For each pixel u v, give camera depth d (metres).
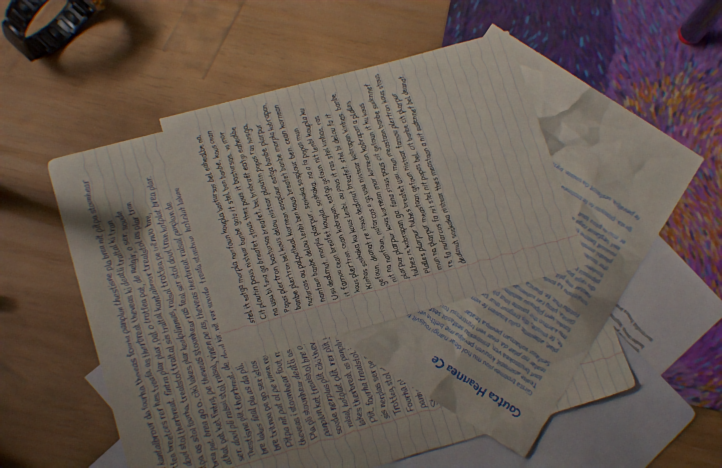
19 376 0.743
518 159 0.798
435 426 0.758
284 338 0.760
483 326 0.772
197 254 0.768
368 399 0.758
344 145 0.791
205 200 0.775
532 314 0.777
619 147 0.808
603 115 0.812
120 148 0.778
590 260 0.789
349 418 0.754
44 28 0.787
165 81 0.791
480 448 0.759
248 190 0.779
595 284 0.785
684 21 0.815
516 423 0.761
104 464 0.734
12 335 0.748
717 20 0.789
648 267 0.793
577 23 0.825
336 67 0.804
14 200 0.766
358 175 0.787
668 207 0.802
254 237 0.773
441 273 0.776
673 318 0.787
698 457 0.772
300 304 0.765
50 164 0.772
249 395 0.752
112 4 0.799
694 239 0.800
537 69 0.813
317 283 0.769
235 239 0.772
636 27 0.828
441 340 0.768
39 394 0.742
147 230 0.768
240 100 0.792
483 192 0.791
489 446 0.760
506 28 0.819
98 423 0.742
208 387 0.750
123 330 0.754
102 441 0.740
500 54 0.812
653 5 0.833
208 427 0.745
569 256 0.787
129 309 0.757
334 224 0.779
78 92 0.784
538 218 0.791
